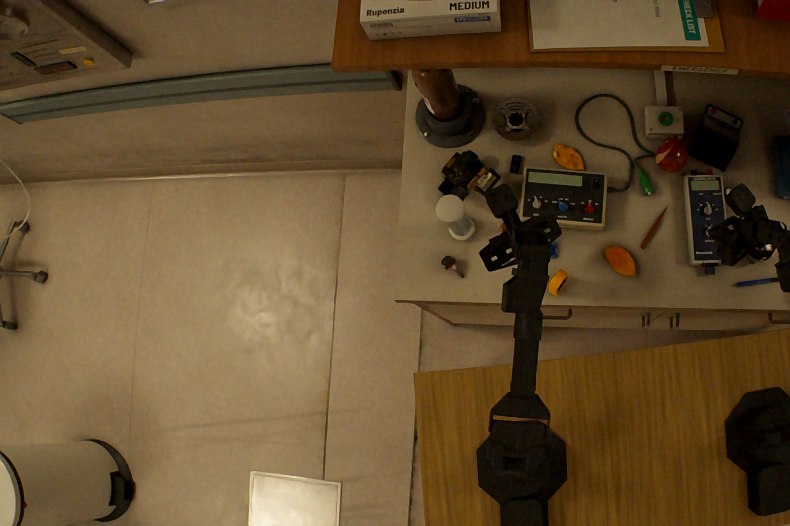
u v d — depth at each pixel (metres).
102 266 2.828
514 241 1.135
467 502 1.522
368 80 1.760
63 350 2.810
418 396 1.590
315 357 2.540
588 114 1.549
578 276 1.495
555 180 1.492
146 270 2.770
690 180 1.430
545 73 1.589
